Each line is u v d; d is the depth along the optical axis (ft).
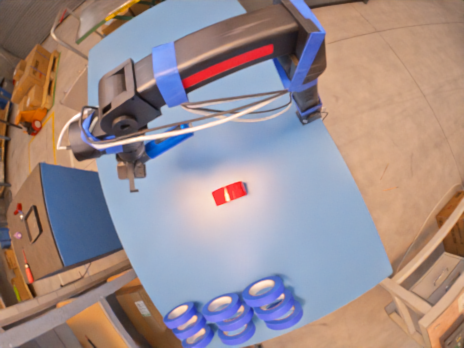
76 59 5.160
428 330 1.472
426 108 4.862
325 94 4.834
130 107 0.551
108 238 2.290
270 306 1.668
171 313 1.515
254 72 2.100
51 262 1.214
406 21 5.509
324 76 4.920
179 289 1.723
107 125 0.557
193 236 1.822
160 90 0.569
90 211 2.164
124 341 1.096
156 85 0.547
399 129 4.725
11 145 4.548
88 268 3.858
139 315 1.951
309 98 1.297
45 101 4.367
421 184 4.493
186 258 1.784
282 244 1.823
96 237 2.049
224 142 1.971
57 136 4.619
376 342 3.719
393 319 3.606
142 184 1.894
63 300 1.175
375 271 1.769
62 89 4.935
